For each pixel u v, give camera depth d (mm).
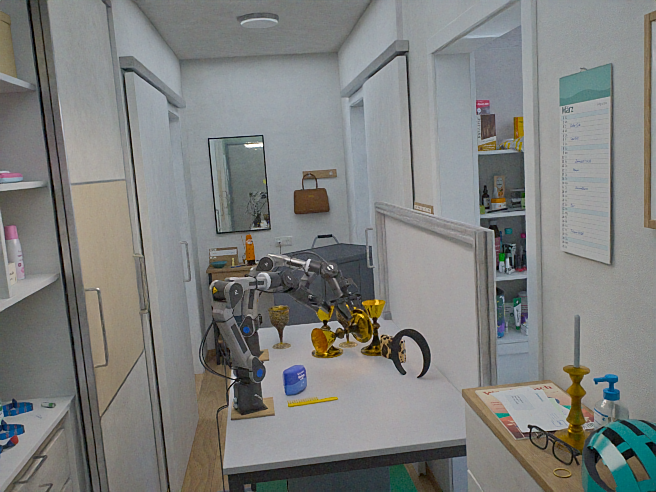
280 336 2622
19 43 1884
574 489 1065
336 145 5150
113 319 2289
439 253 2093
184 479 3180
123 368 2378
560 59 1412
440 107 2401
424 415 1839
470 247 1784
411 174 2901
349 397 2018
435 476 2916
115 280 2366
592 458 1022
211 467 3289
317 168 5157
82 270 1958
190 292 4724
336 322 2968
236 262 5058
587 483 984
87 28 2259
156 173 3094
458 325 1954
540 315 1615
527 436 1265
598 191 1282
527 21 1530
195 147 5023
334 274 2369
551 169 1499
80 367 2014
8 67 1806
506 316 2918
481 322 1639
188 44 4348
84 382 2022
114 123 2563
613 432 1017
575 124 1355
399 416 1844
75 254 1924
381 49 3341
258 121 5052
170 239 3370
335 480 2131
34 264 1975
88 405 2034
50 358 2020
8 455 1619
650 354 1164
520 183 2972
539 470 1136
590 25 1276
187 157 4938
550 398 1443
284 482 2635
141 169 2768
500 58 2895
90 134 2182
